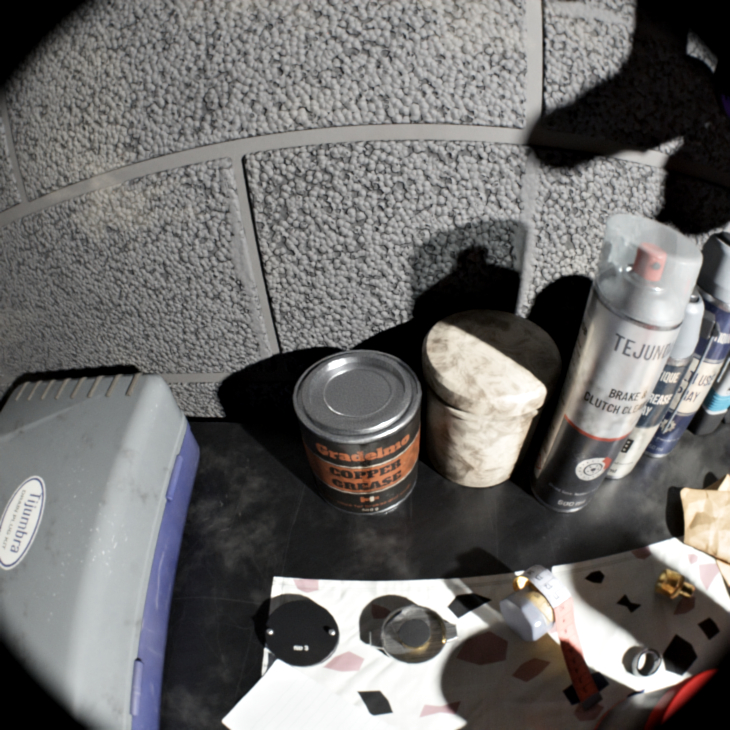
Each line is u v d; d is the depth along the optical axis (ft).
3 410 0.945
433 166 0.901
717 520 0.847
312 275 1.106
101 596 0.587
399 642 0.799
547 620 0.719
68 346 1.288
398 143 0.869
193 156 0.888
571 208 0.942
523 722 0.606
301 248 1.053
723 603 0.682
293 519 1.095
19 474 0.761
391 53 0.722
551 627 0.718
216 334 1.246
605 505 1.036
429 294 1.137
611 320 0.678
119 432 0.880
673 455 1.125
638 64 0.649
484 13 0.636
